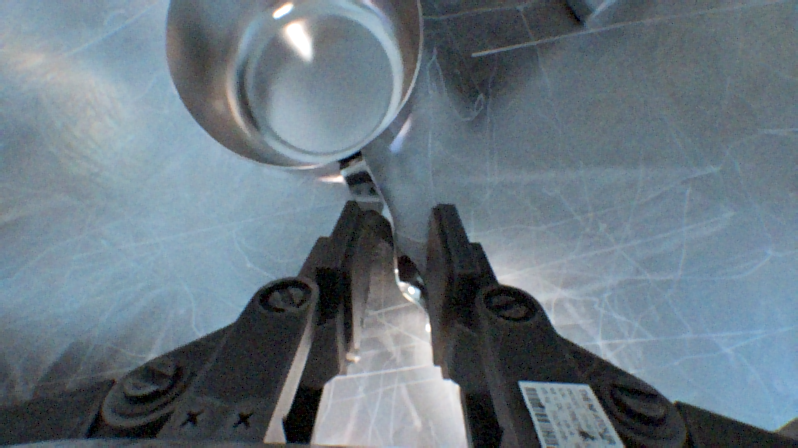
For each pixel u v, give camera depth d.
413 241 0.115
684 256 0.111
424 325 0.115
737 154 0.109
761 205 0.109
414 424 0.117
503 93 0.112
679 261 0.111
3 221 0.121
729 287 0.110
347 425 0.118
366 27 0.112
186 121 0.117
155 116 0.118
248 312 0.052
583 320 0.113
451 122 0.113
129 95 0.118
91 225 0.120
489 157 0.113
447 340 0.069
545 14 0.110
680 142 0.110
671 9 0.108
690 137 0.109
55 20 0.118
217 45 0.104
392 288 0.116
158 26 0.116
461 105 0.112
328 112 0.114
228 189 0.117
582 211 0.112
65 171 0.120
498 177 0.113
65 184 0.120
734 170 0.109
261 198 0.117
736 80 0.108
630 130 0.110
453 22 0.112
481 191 0.113
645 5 0.109
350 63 0.113
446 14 0.112
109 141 0.119
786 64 0.107
